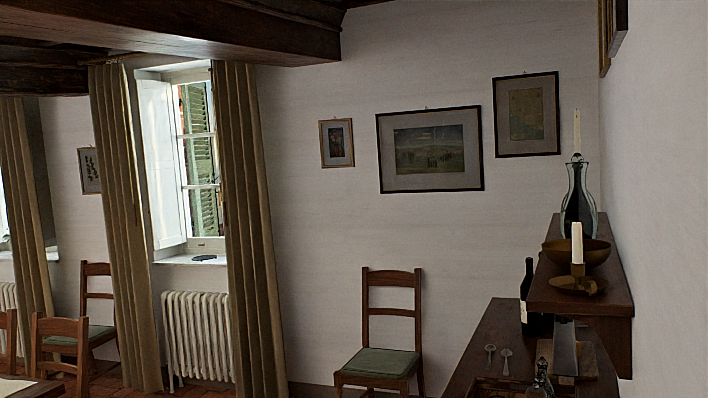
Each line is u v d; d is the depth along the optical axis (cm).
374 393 350.1
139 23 182.4
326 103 343.7
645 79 79.6
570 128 293.4
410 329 341.7
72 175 430.9
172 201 416.5
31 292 426.4
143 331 384.8
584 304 109.0
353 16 330.1
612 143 167.4
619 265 136.1
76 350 384.5
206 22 215.4
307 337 370.0
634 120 97.3
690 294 49.6
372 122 334.0
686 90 49.2
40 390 230.1
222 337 376.9
